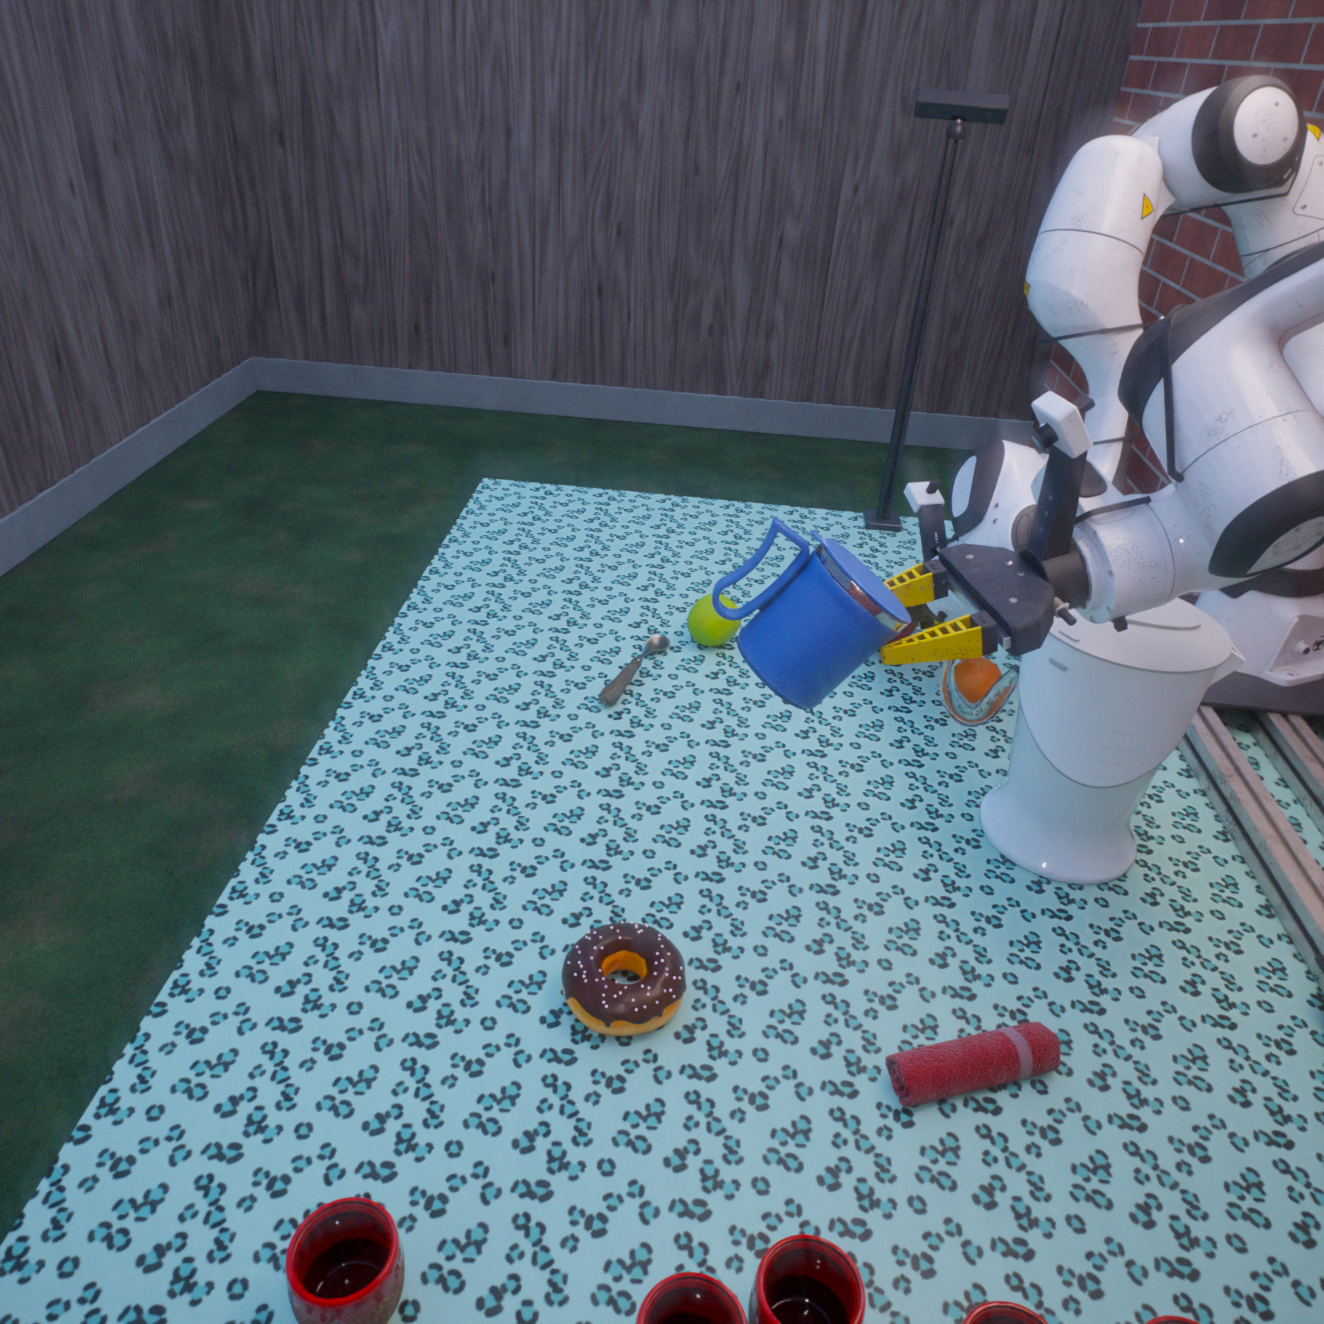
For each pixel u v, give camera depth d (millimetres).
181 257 3879
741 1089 790
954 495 1136
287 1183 705
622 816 1054
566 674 1278
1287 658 1284
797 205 4063
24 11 2907
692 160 4004
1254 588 1254
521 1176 719
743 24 3767
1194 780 1169
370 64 3922
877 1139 761
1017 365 4315
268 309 4427
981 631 729
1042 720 956
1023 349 4281
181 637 2797
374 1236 652
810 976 889
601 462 4115
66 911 1942
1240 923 977
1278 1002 897
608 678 1276
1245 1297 679
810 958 907
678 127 3953
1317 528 679
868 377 4387
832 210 4068
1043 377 4335
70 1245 661
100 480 3471
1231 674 1287
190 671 2659
